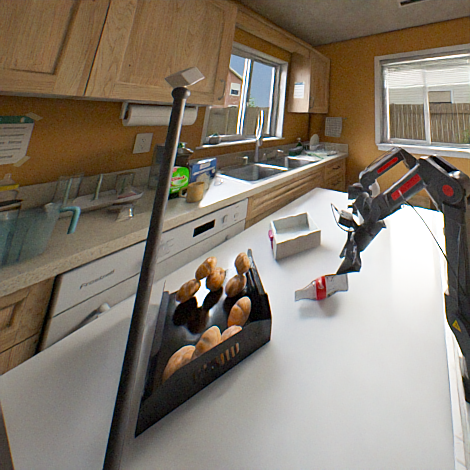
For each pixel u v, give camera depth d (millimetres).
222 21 1283
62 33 721
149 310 539
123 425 268
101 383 391
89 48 771
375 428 340
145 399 368
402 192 523
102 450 313
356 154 2191
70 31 733
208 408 360
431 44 2028
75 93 734
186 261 790
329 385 394
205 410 358
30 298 495
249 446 319
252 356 440
